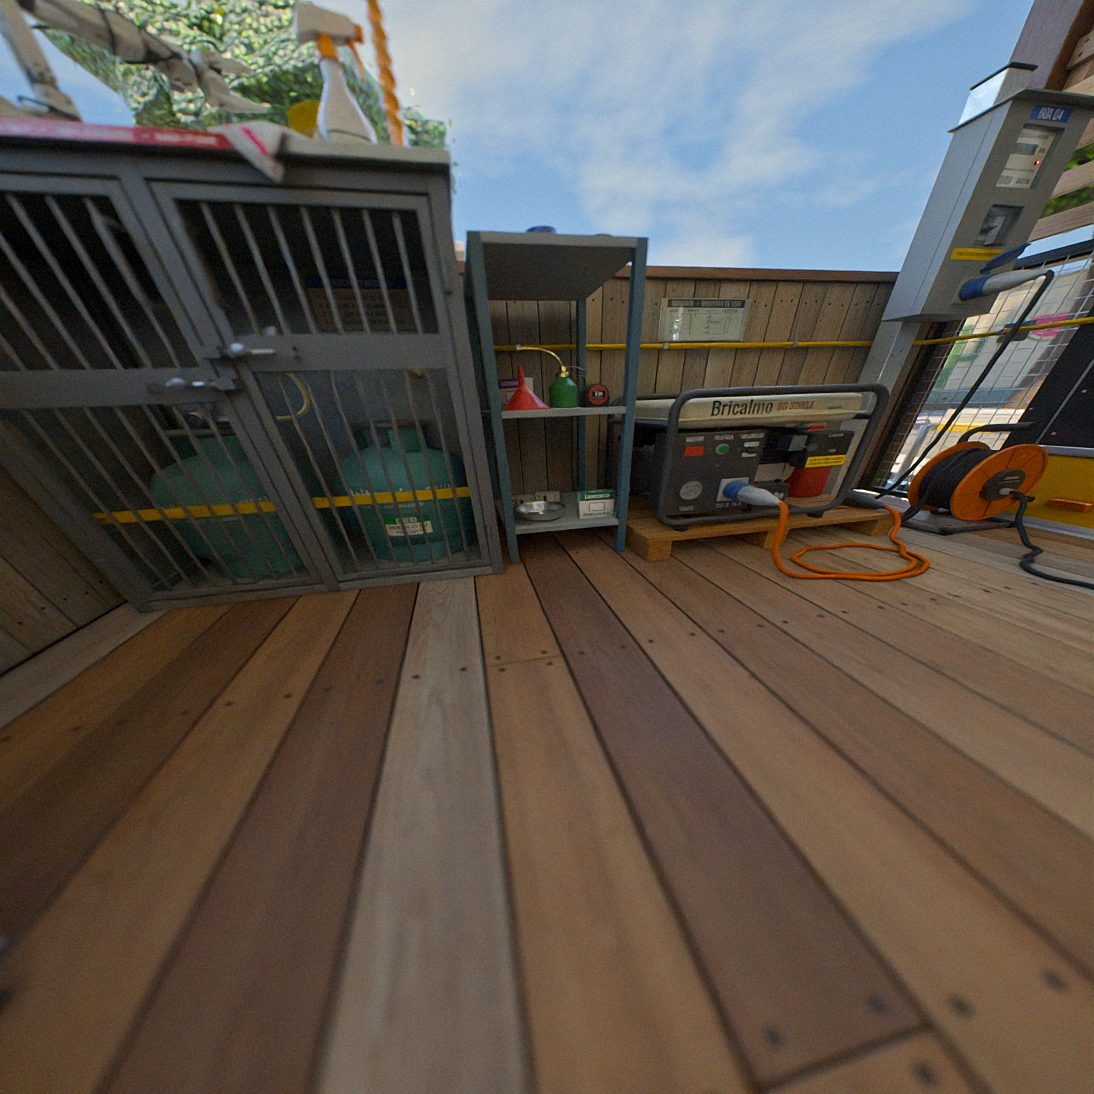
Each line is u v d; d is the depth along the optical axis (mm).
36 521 773
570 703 570
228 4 4673
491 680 624
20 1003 295
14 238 733
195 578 1003
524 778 458
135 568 837
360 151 535
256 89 4846
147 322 930
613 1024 274
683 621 769
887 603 807
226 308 601
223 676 658
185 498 832
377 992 293
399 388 1117
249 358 660
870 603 808
